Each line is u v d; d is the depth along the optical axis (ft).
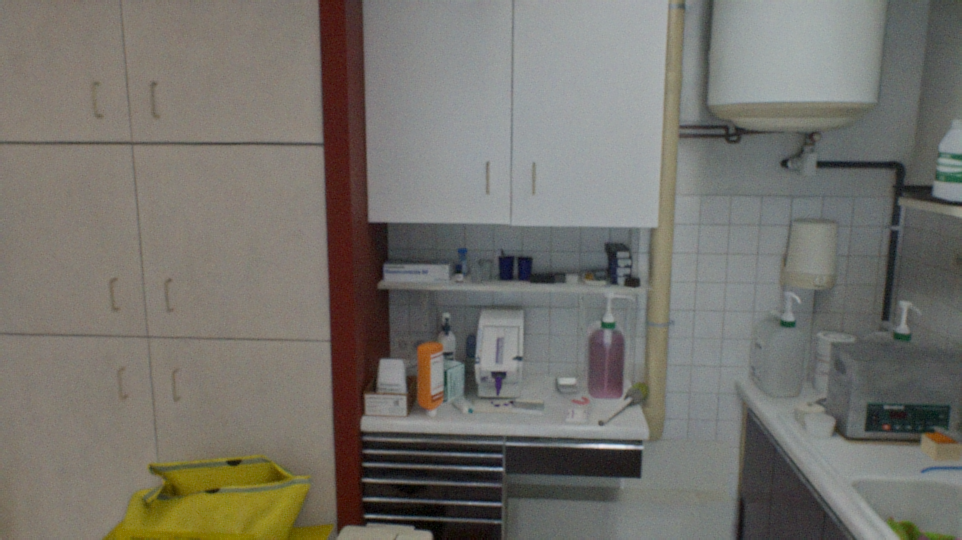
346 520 7.557
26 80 7.017
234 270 7.211
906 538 5.710
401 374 7.583
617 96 7.259
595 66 7.223
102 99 6.998
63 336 7.465
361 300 7.456
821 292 8.538
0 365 7.573
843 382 6.967
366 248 7.645
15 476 7.792
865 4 6.448
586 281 8.160
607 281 8.389
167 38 6.851
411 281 8.330
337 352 7.236
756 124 7.014
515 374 7.819
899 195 8.161
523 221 7.548
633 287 8.025
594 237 8.610
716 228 8.492
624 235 8.581
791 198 8.373
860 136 8.221
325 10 6.656
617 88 7.245
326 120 6.834
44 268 7.348
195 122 6.974
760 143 8.311
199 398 7.482
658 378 8.558
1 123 7.111
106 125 7.041
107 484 7.732
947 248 7.468
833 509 5.907
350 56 6.858
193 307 7.310
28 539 7.919
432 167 7.514
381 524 7.496
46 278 7.365
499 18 7.206
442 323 8.929
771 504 7.599
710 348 8.750
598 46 7.187
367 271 7.709
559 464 7.474
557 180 7.448
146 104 6.977
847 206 8.344
